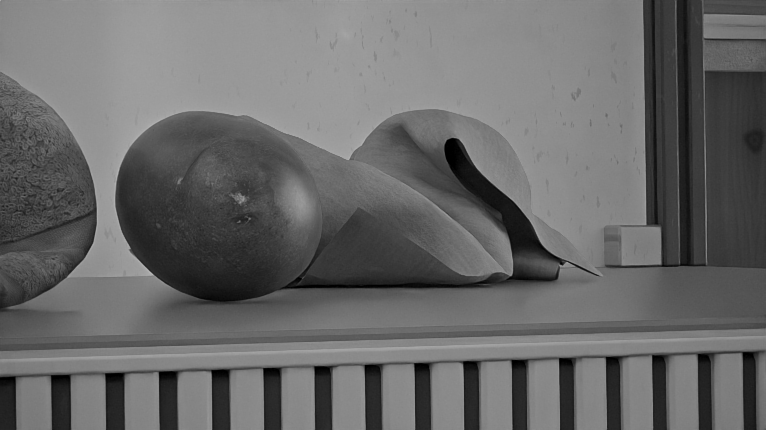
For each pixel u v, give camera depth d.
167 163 0.596
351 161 0.755
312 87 1.059
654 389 0.433
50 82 1.022
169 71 1.042
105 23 1.023
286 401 0.407
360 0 1.072
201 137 0.597
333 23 1.064
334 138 1.064
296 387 0.407
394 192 0.753
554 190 1.100
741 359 0.436
